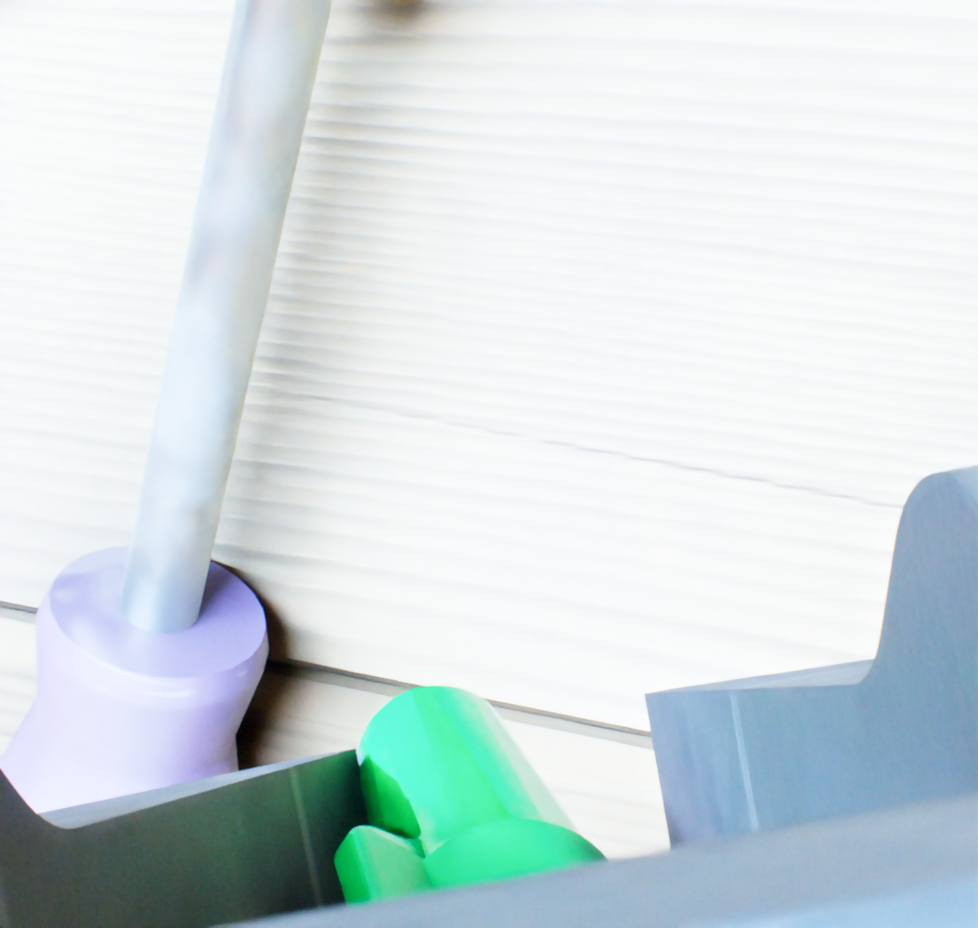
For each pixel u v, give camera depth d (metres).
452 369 0.217
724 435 0.215
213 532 0.215
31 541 0.237
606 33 0.197
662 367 0.213
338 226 0.212
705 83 0.198
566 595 0.228
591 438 0.218
